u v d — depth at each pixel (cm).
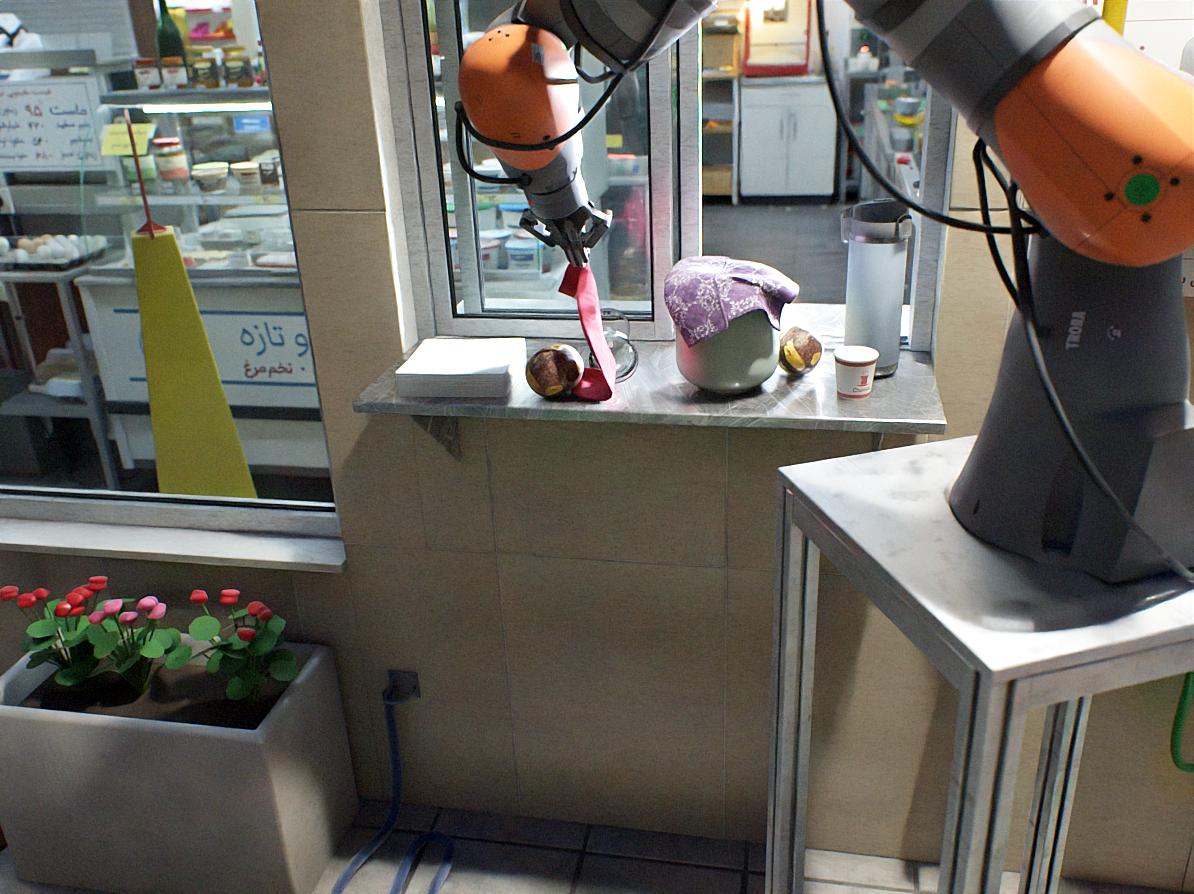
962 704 93.0
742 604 182.2
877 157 477.3
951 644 93.2
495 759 207.5
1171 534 97.7
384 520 189.4
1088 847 188.8
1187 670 94.6
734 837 203.7
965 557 104.1
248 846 186.4
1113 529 97.7
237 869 189.5
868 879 194.3
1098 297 100.4
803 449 168.2
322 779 198.2
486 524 185.6
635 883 195.7
